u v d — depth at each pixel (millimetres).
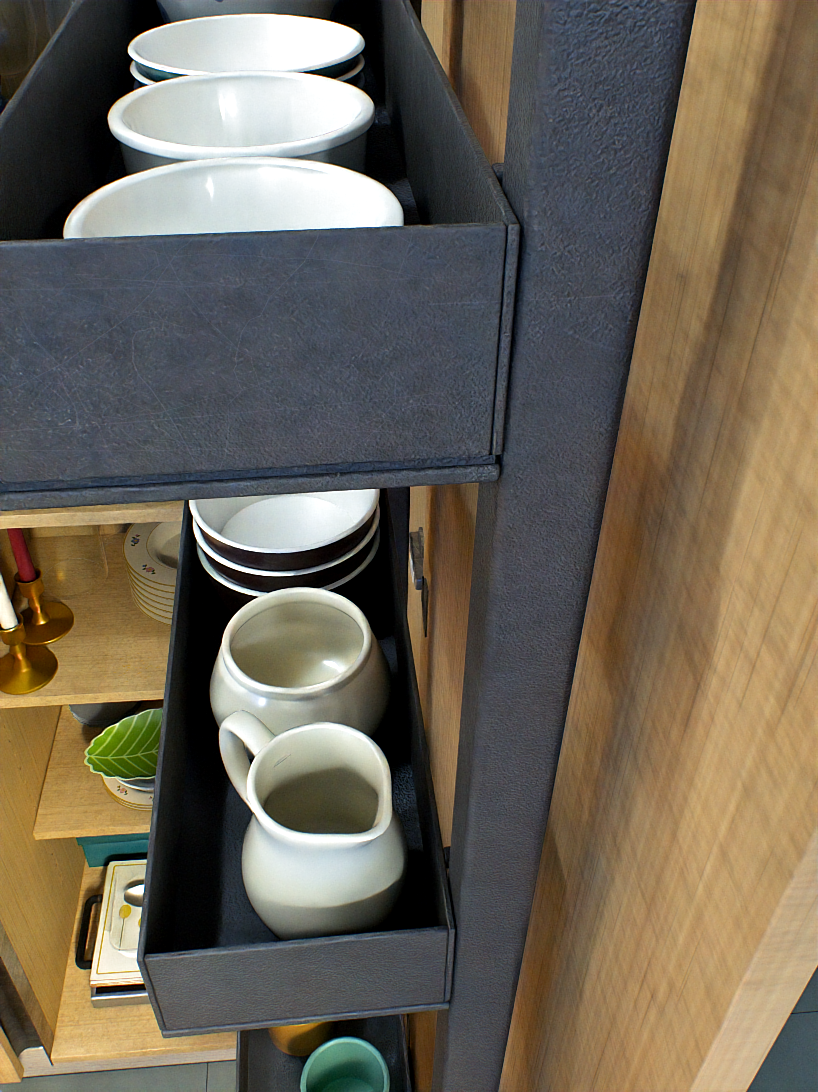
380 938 392
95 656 1378
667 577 293
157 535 1415
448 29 629
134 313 214
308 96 347
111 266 206
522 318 225
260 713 487
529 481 254
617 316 226
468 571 673
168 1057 1652
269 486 247
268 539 608
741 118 228
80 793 1565
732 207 235
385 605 624
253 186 283
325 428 237
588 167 204
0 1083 1645
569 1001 448
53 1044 1571
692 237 260
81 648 1389
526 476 253
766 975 253
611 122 198
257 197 285
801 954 248
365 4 547
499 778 333
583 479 255
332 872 409
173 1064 1672
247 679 485
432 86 308
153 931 408
